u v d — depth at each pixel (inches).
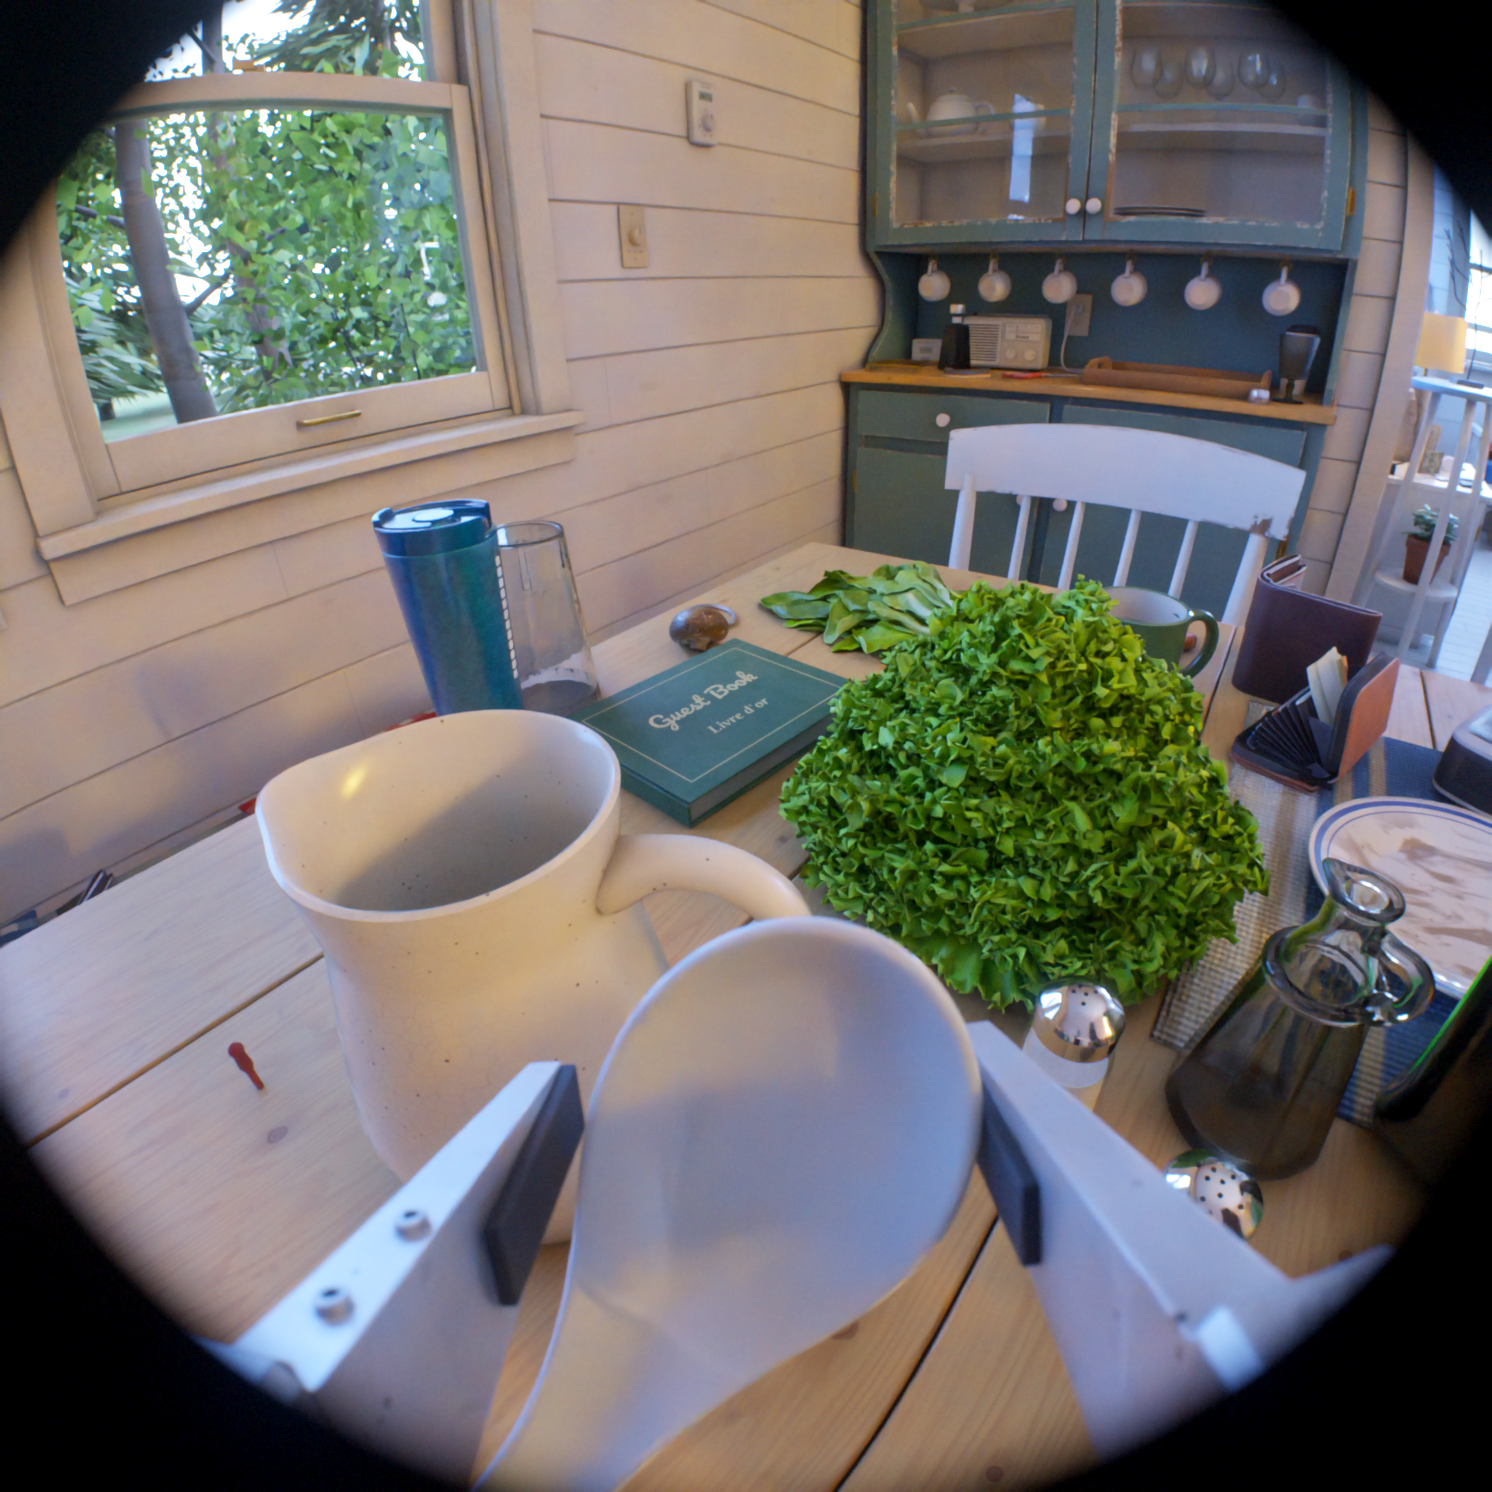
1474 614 102.37
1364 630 21.27
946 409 78.10
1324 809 19.11
